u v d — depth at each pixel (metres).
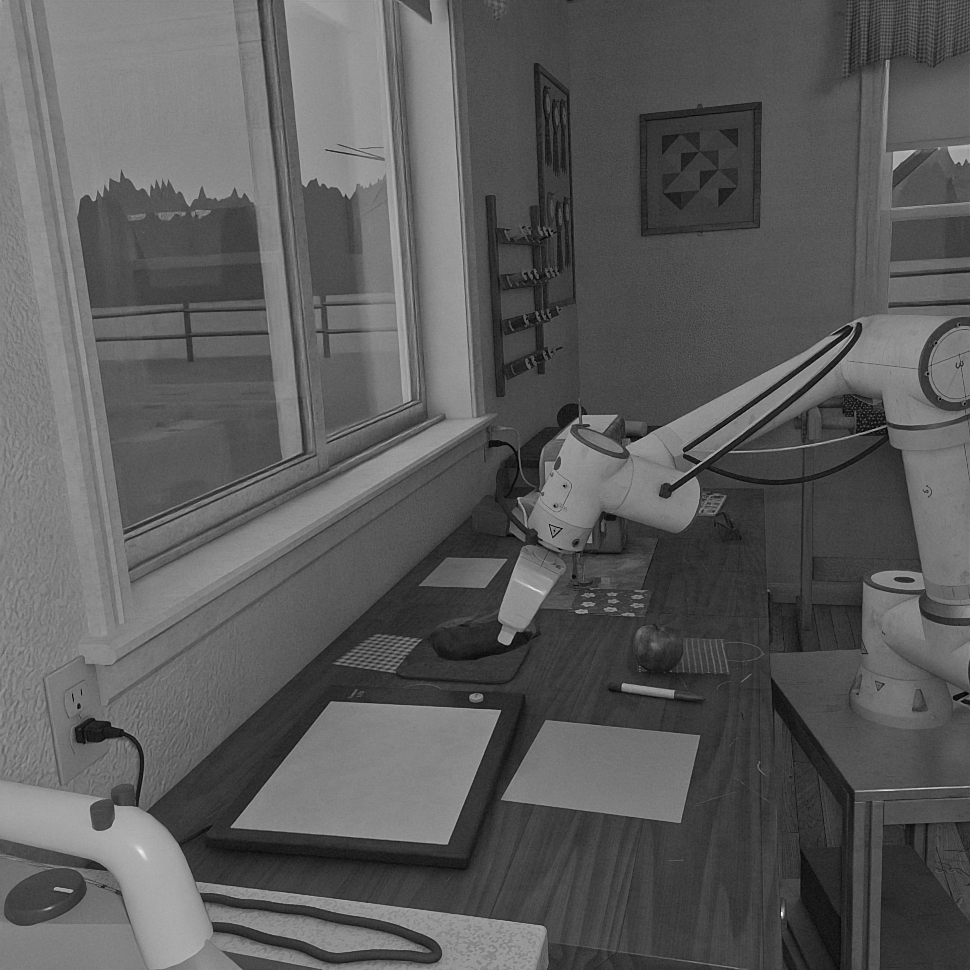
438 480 2.093
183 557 1.270
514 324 2.530
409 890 0.897
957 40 3.131
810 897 1.742
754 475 3.683
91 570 0.981
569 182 3.493
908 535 3.585
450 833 0.953
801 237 3.453
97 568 0.984
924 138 3.317
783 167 3.418
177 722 1.151
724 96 3.417
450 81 2.177
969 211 3.368
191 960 0.514
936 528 1.296
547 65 3.158
